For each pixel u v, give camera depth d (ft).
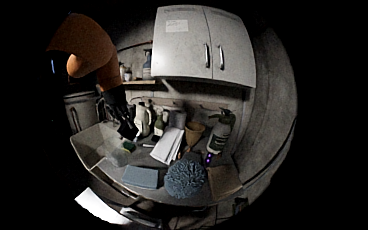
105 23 2.064
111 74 0.540
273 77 0.494
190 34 0.902
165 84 2.074
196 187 0.556
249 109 1.506
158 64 1.152
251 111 1.486
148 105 2.343
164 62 1.122
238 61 0.781
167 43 1.034
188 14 0.772
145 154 1.361
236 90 1.569
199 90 1.875
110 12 1.417
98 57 0.258
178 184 0.648
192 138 1.493
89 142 1.854
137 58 2.115
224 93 1.698
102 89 0.557
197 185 0.592
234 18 0.469
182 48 1.000
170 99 2.056
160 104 2.159
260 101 1.093
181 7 0.735
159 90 2.153
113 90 0.598
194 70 1.036
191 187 0.577
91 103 2.333
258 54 0.826
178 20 0.863
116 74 0.586
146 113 1.882
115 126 2.446
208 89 1.805
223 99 1.737
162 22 0.939
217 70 0.938
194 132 1.423
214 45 0.848
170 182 0.688
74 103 1.544
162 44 1.057
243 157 1.270
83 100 1.891
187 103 1.960
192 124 1.872
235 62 0.806
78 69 0.246
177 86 2.003
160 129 1.816
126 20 1.843
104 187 1.365
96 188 1.050
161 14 0.883
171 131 1.586
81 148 1.414
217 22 0.674
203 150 1.454
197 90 1.889
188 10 0.732
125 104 0.727
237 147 1.802
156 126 1.872
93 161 1.474
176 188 0.590
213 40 0.826
